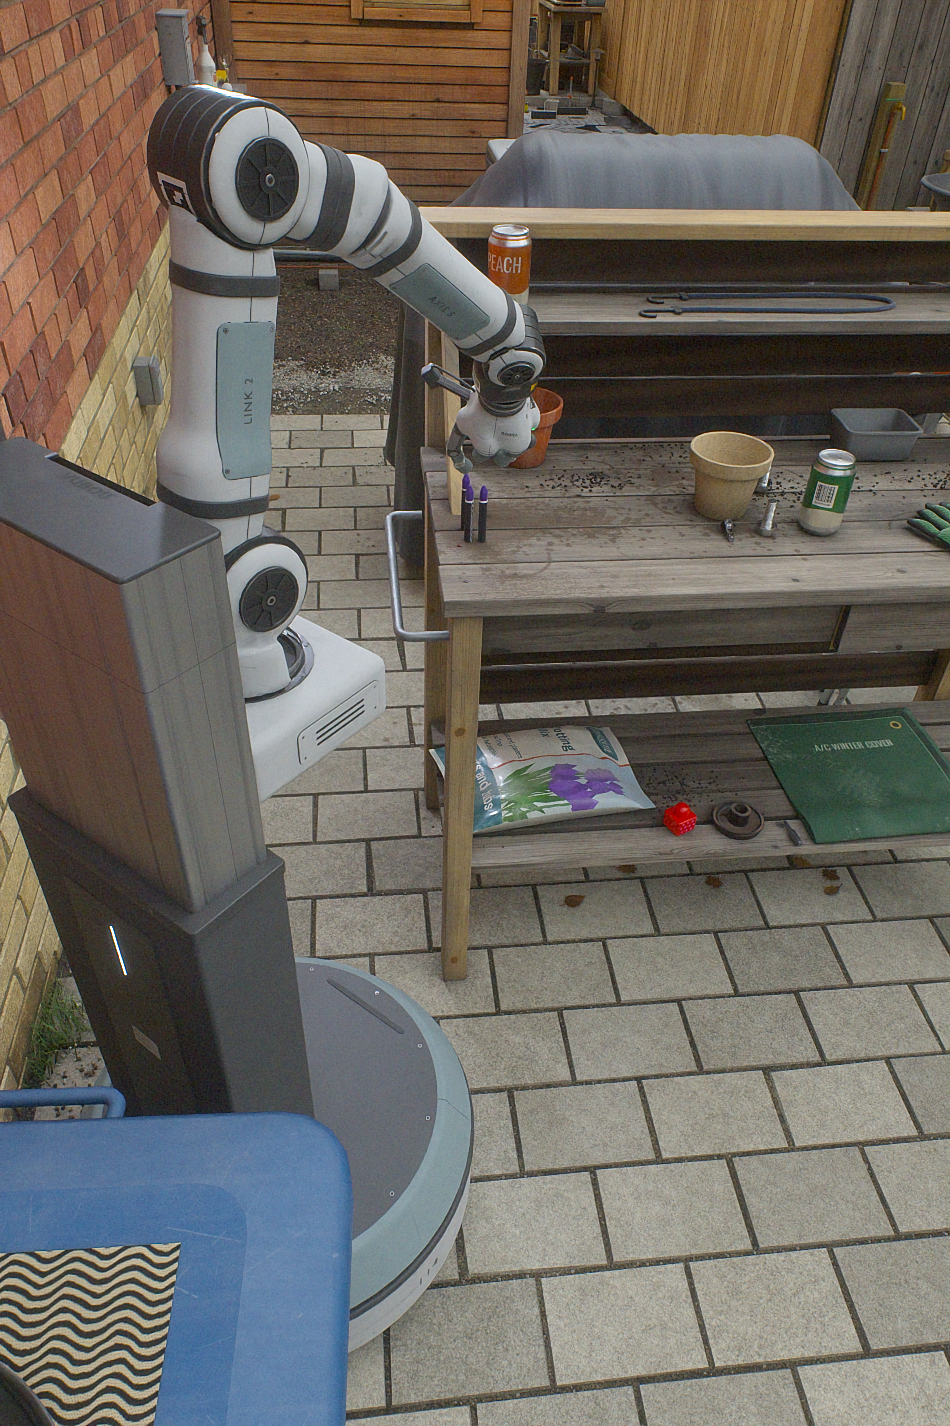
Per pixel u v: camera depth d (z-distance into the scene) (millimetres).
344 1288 715
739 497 1589
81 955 1194
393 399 3297
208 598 798
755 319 1622
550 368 1777
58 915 1169
